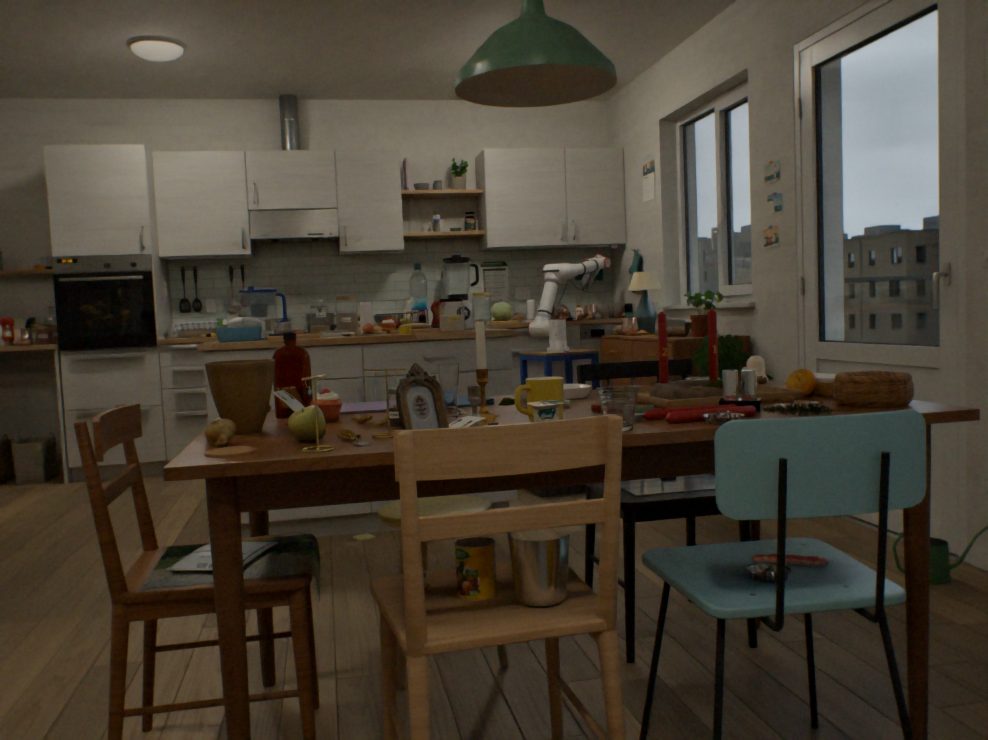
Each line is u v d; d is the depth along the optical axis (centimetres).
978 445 303.7
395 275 640.7
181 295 612.6
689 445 173.1
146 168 551.5
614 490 142.7
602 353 563.7
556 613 150.5
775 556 174.9
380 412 218.1
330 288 632.2
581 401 223.6
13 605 310.3
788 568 165.2
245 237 585.8
